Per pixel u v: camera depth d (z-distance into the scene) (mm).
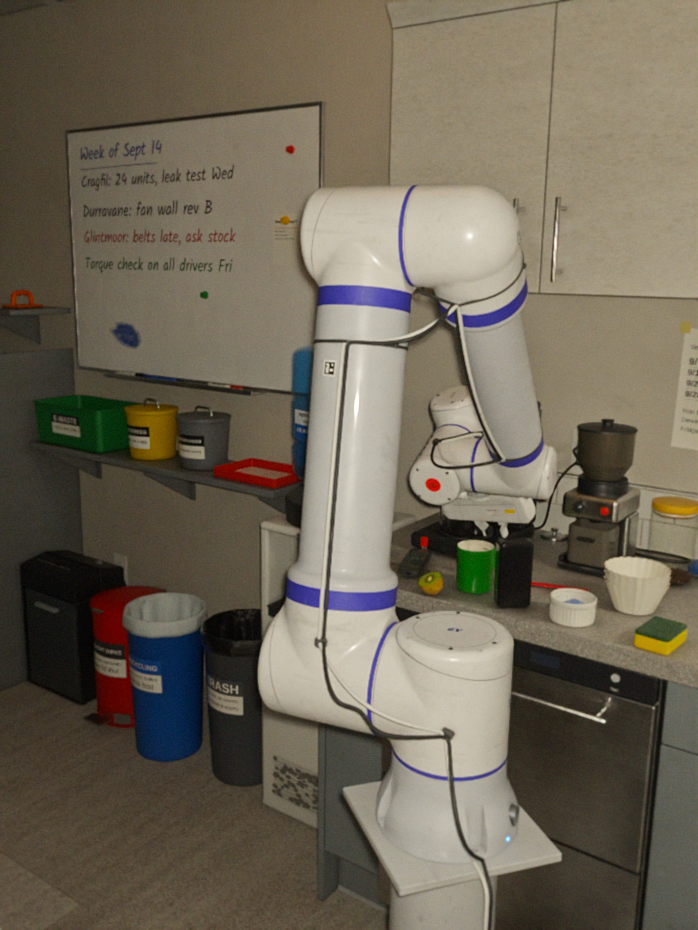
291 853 2442
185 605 2976
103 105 3067
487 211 1122
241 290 2826
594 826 1745
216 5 2709
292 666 1225
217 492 3058
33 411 3275
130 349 3177
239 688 2659
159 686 2804
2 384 3156
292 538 2529
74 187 3207
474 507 1857
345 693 1194
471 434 1666
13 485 3250
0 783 2747
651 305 2104
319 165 2568
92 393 3360
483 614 1790
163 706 2823
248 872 2363
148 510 3284
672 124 1700
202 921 2185
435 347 2463
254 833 2525
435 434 1702
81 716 3158
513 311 1230
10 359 3168
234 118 2727
